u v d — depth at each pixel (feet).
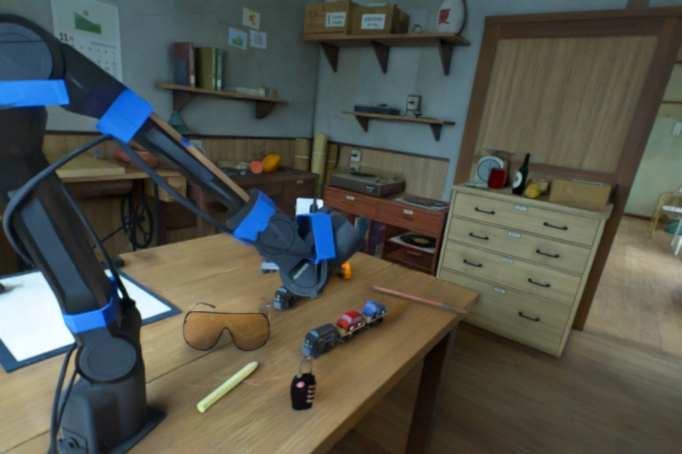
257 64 9.024
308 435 1.633
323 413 1.762
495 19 7.747
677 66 19.352
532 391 5.919
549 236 6.652
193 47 7.059
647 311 9.283
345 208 9.108
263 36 8.943
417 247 8.346
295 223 1.509
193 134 8.192
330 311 2.684
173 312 2.443
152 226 6.633
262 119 9.580
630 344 7.643
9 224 1.143
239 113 8.990
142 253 3.328
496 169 7.316
